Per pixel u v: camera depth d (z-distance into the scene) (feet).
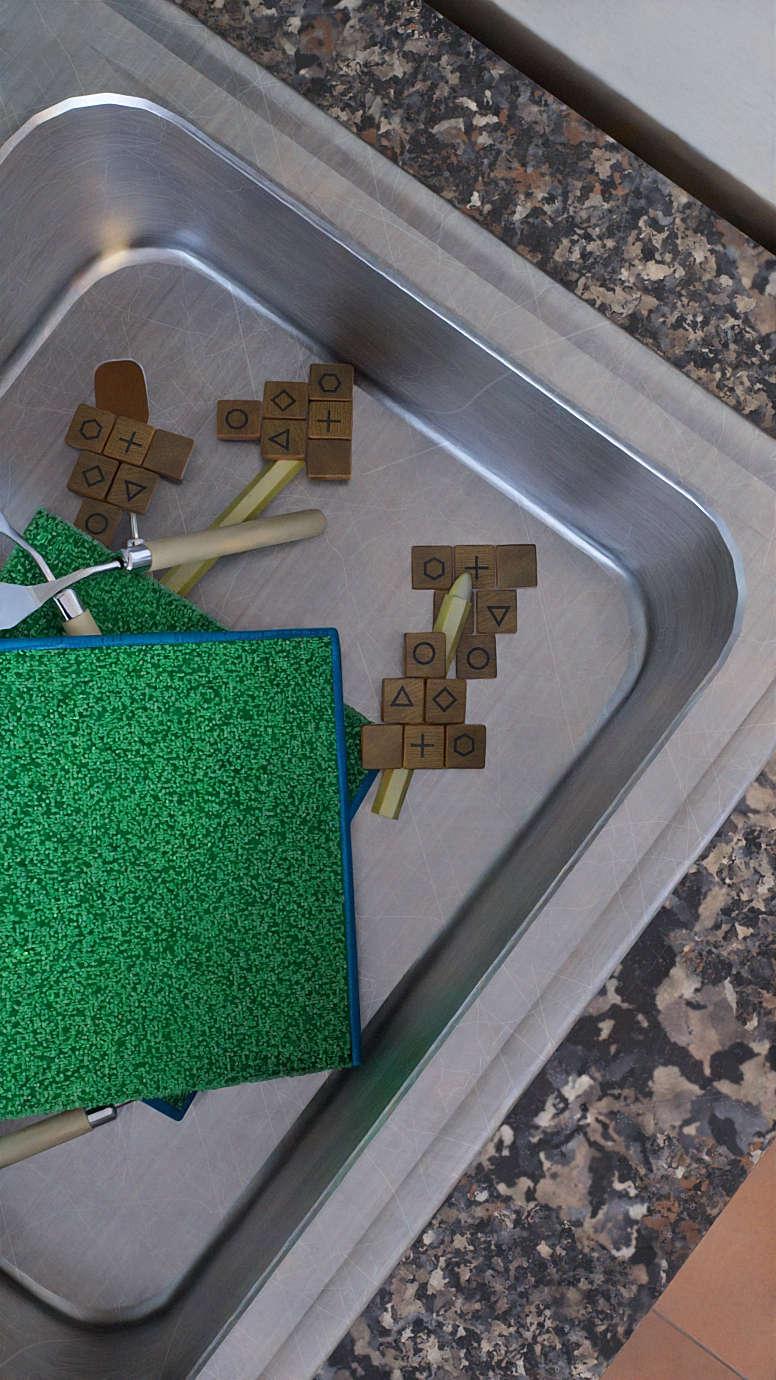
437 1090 3.092
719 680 3.127
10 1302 3.546
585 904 3.108
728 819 3.124
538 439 3.384
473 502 3.710
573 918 3.107
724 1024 3.107
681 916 3.115
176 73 3.174
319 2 3.189
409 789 3.681
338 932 3.553
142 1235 3.636
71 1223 3.637
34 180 3.313
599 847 3.113
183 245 3.712
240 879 3.471
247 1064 3.464
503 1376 3.077
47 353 3.721
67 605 3.379
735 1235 6.041
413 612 3.698
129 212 3.587
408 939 3.667
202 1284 3.515
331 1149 3.277
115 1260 3.633
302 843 3.525
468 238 3.157
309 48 3.185
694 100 3.048
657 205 3.174
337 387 3.694
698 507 3.155
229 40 3.185
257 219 3.331
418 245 3.161
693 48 2.895
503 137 3.179
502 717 3.689
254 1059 3.471
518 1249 3.087
